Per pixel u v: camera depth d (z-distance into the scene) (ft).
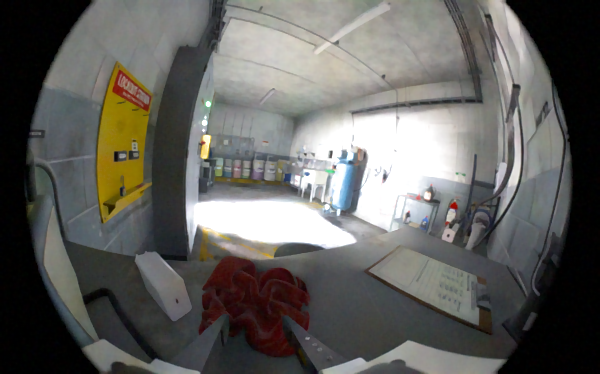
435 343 0.290
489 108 3.478
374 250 1.274
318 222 9.716
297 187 17.019
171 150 3.205
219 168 17.825
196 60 2.934
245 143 19.372
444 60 4.070
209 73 3.819
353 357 0.343
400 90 8.479
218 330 0.224
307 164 17.710
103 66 0.570
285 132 22.602
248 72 10.022
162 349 0.207
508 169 1.590
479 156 4.394
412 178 8.073
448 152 6.015
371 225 10.157
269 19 4.644
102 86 0.711
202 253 4.580
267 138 21.560
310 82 11.009
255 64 8.859
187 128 3.308
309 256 1.114
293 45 6.630
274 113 21.278
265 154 21.871
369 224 10.331
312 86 11.677
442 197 6.294
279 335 0.398
